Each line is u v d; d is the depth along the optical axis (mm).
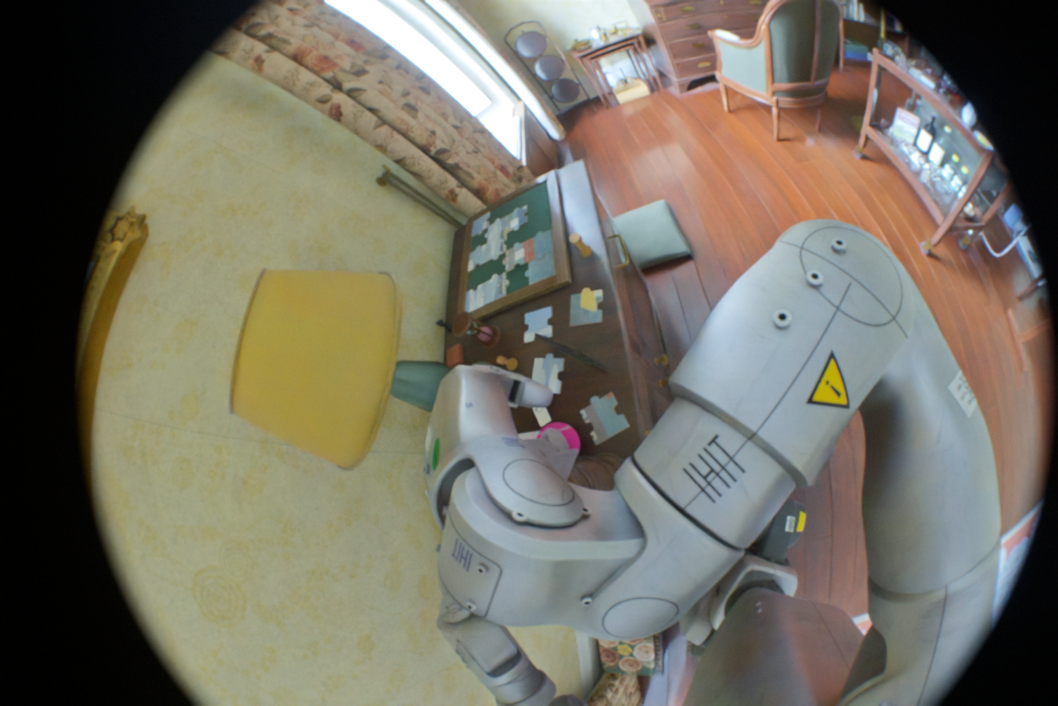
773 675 87
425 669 381
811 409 62
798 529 328
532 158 1247
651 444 96
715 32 587
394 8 479
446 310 689
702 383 82
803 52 381
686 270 1192
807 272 69
